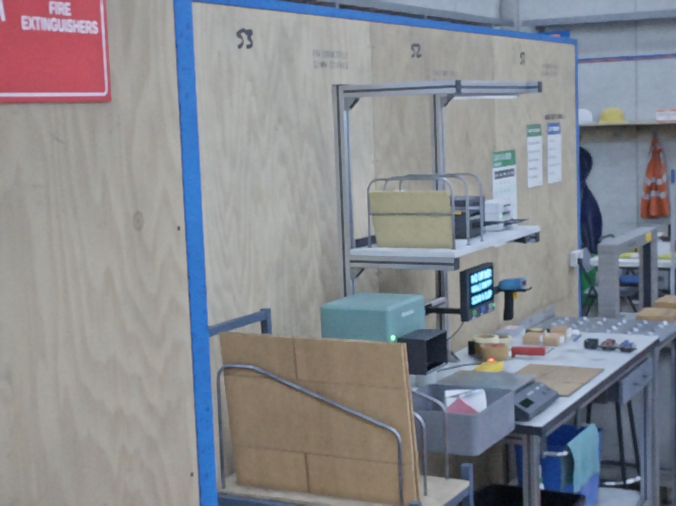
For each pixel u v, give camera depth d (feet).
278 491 10.419
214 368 11.051
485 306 14.068
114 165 5.709
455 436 10.817
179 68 6.150
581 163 37.711
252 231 11.581
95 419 5.624
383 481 9.938
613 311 18.132
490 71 17.094
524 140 18.425
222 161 11.098
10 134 5.093
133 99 5.827
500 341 15.830
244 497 10.415
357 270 12.499
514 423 11.869
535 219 18.957
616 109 36.552
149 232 5.961
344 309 11.322
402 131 14.536
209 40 10.872
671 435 17.935
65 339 5.427
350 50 13.299
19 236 5.154
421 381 13.584
